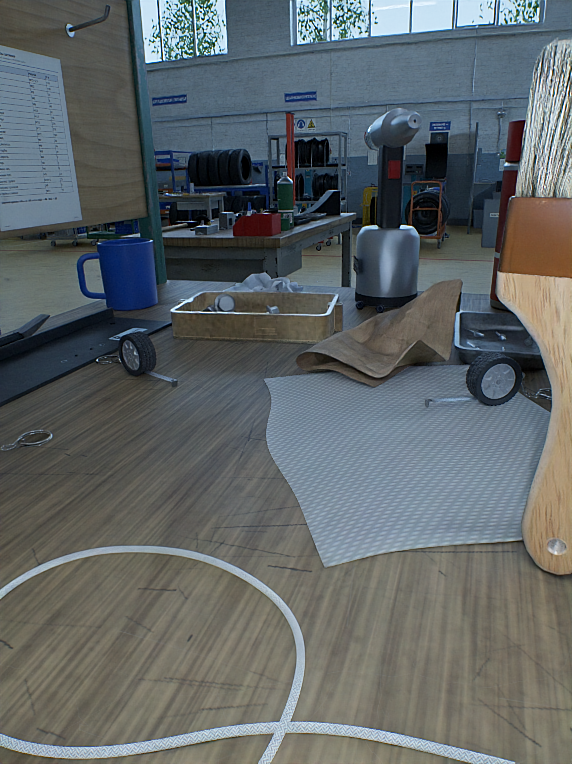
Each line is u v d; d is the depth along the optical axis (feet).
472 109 33.184
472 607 0.735
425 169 35.457
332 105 35.830
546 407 1.354
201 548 0.875
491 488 1.010
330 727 0.566
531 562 0.816
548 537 0.765
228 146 39.565
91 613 0.744
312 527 0.916
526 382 1.519
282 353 1.827
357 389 1.498
